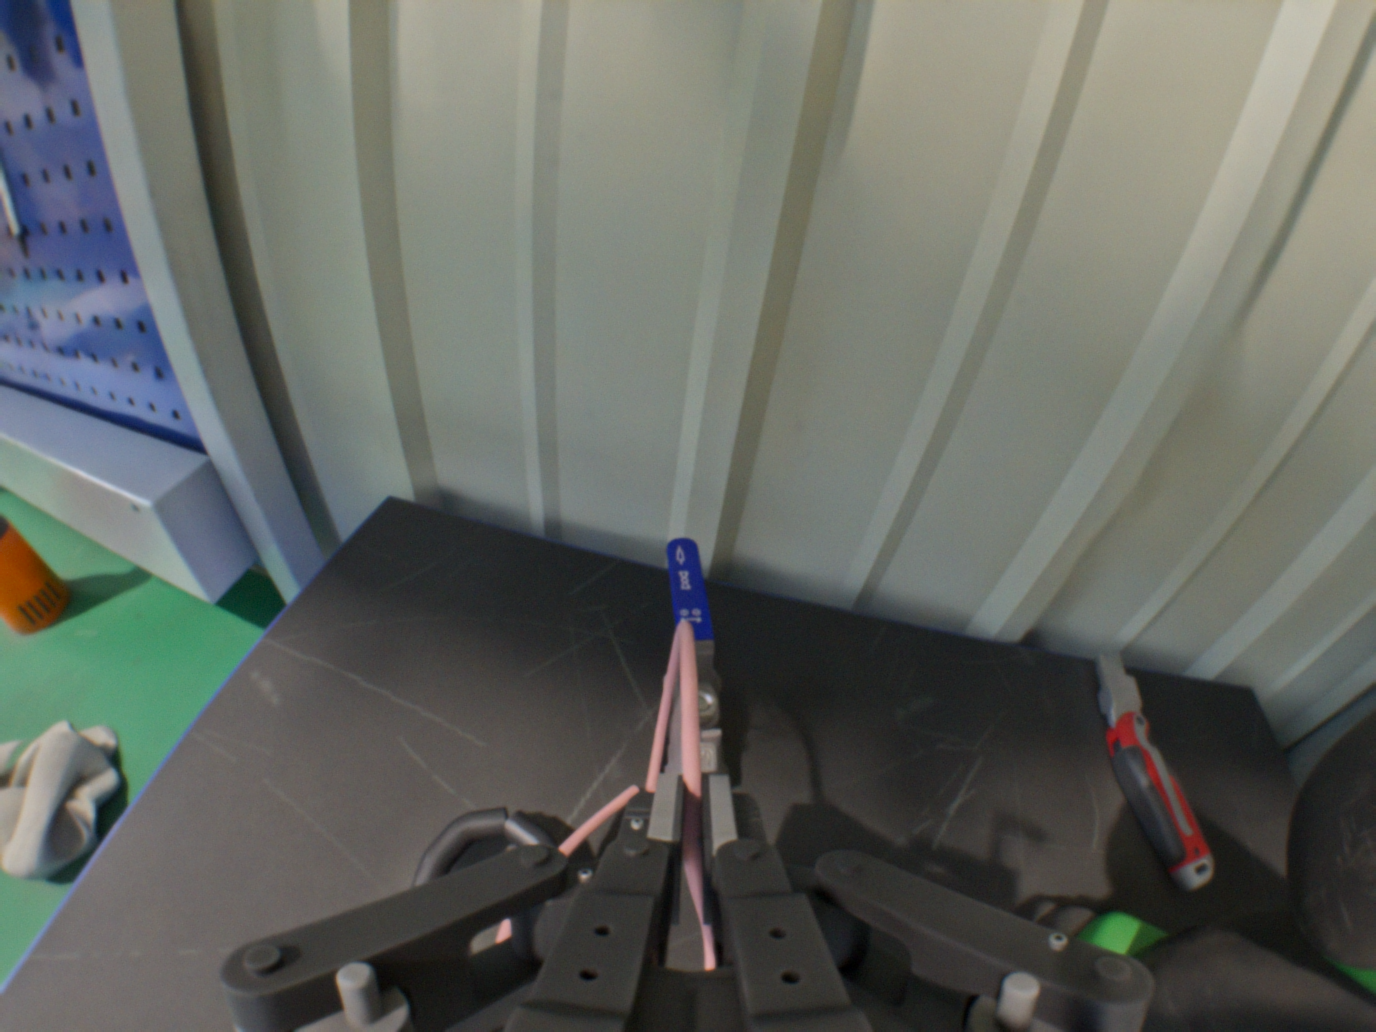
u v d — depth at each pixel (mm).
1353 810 60
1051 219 202
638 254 251
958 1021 58
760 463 316
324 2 166
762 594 332
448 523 336
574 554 334
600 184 231
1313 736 328
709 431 290
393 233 256
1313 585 265
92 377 303
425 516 337
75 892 120
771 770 244
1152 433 236
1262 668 343
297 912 152
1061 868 211
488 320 286
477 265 266
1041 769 256
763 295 238
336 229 260
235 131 220
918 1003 64
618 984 50
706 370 269
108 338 271
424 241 260
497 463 353
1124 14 139
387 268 266
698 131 209
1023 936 60
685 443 310
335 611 267
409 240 261
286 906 152
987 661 313
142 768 293
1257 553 279
